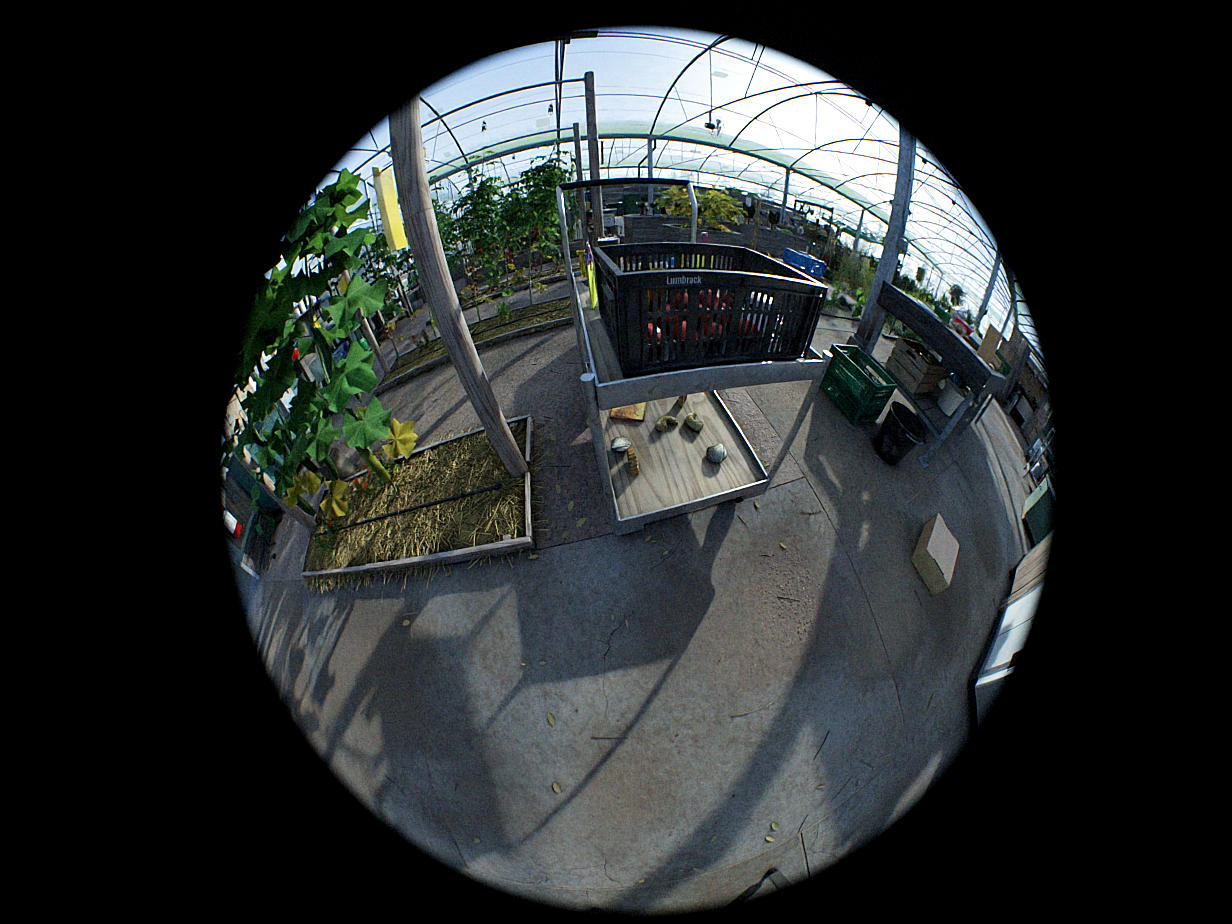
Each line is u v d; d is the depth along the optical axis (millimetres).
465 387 679
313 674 368
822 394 1421
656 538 935
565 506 1015
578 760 502
